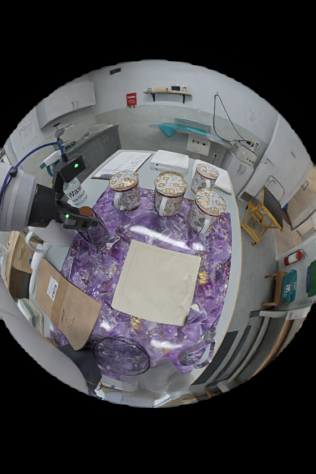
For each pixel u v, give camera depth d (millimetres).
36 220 98
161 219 337
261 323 640
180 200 277
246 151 818
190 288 246
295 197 1052
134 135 1524
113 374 103
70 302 215
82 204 373
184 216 342
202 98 525
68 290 229
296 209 1082
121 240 307
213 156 1461
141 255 283
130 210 345
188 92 491
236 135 878
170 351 169
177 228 324
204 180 312
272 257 1106
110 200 374
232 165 1138
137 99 765
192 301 235
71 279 251
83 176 1320
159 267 270
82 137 1116
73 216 141
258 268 1063
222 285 247
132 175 269
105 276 263
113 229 322
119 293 240
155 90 519
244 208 1528
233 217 347
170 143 1545
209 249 295
